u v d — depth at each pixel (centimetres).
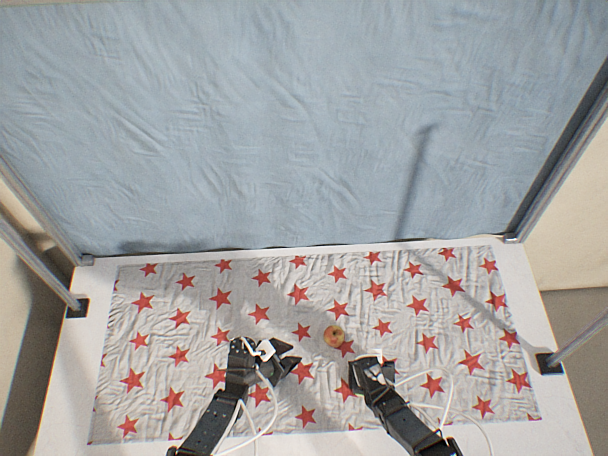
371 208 147.3
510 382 138.8
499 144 126.5
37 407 165.9
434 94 112.2
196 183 135.0
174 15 93.3
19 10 91.0
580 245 199.0
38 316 170.3
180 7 92.0
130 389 140.2
